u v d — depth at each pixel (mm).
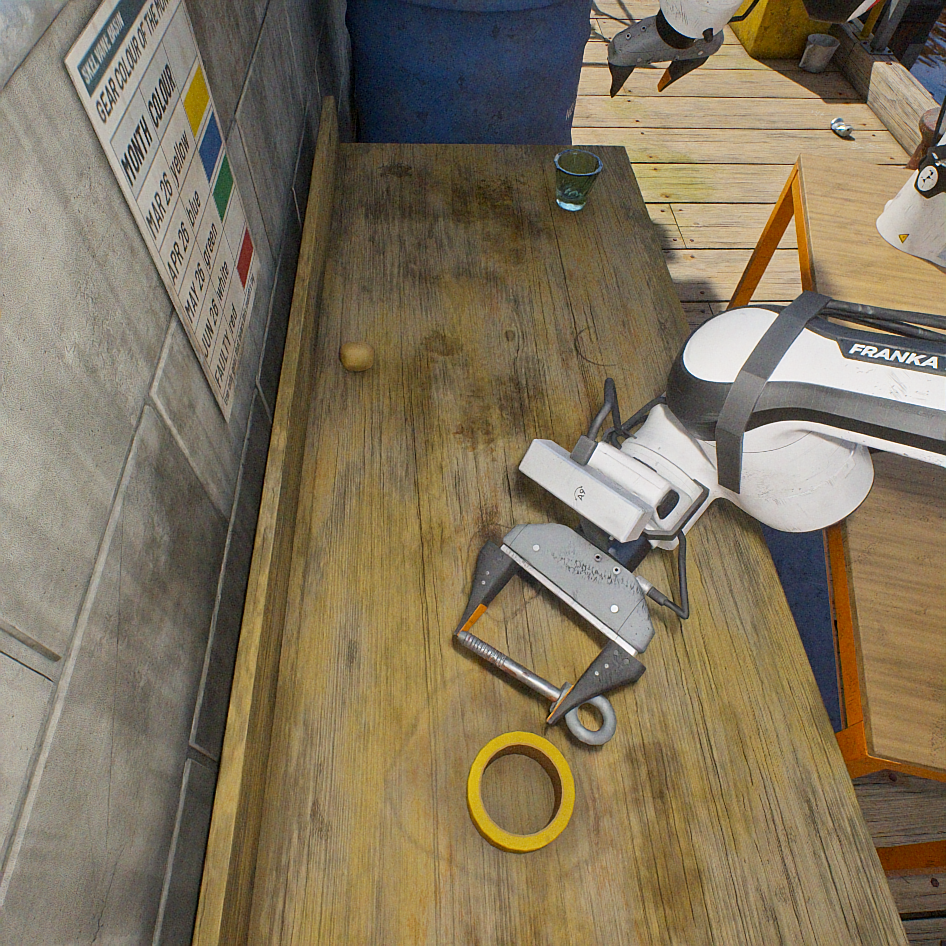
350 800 612
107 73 444
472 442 863
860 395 334
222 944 485
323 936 552
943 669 682
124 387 466
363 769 628
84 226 417
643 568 766
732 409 381
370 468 833
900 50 5684
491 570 539
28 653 356
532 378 935
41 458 365
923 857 1016
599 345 980
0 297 334
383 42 1306
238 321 734
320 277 1002
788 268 2493
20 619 343
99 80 433
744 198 2755
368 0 1267
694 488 495
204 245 629
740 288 1520
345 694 668
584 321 1009
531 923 563
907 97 3028
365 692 670
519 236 1128
